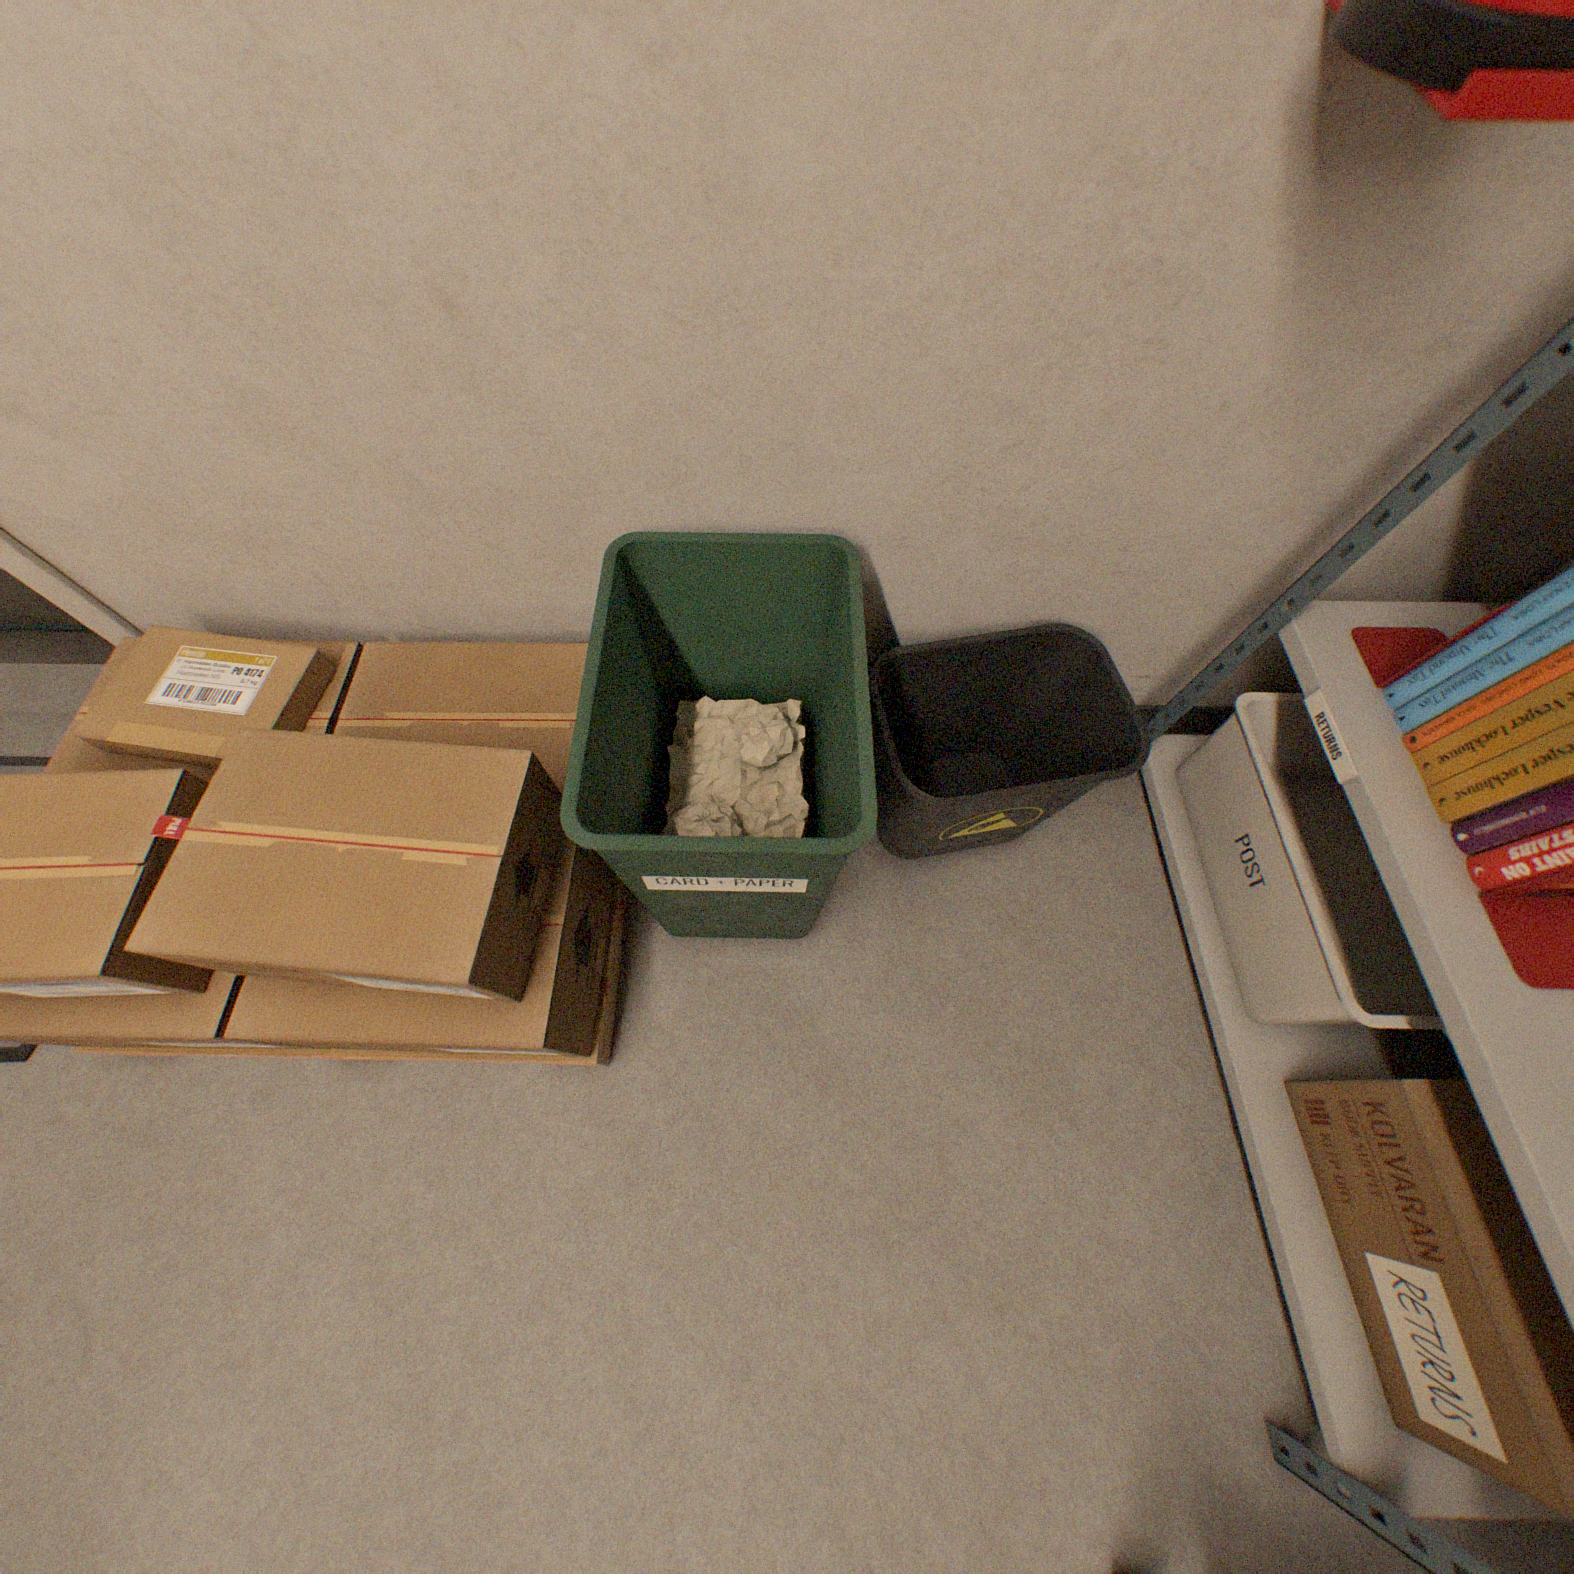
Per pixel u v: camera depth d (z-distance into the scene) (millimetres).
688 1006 1135
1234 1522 847
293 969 699
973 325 663
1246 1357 922
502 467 827
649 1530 845
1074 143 535
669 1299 952
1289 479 820
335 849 730
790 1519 849
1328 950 830
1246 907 992
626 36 486
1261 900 960
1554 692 637
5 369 725
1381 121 519
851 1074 1086
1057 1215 998
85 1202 1008
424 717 1003
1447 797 734
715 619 992
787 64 497
